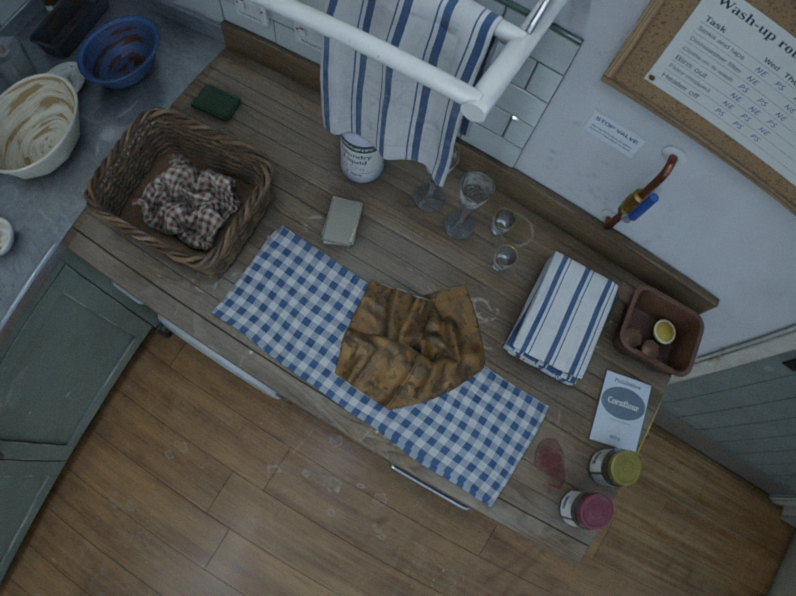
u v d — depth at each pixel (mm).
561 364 1053
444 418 1073
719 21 575
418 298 1124
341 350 1080
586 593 1849
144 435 1837
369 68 715
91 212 1106
